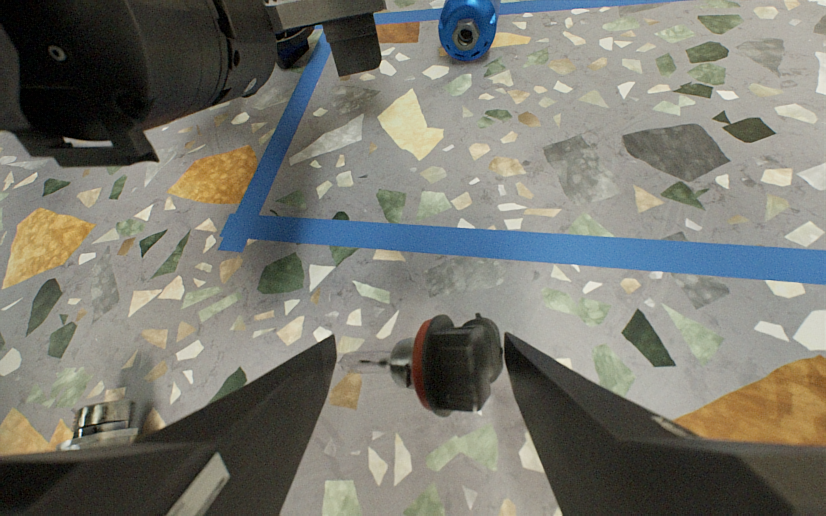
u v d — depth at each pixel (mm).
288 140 226
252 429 66
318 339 158
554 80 214
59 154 81
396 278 166
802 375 123
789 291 137
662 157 175
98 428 132
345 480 130
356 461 132
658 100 193
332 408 143
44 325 186
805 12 208
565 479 73
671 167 172
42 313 190
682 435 55
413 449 131
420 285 163
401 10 280
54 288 198
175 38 79
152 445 53
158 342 170
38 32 66
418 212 183
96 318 183
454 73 232
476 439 129
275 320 166
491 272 160
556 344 141
